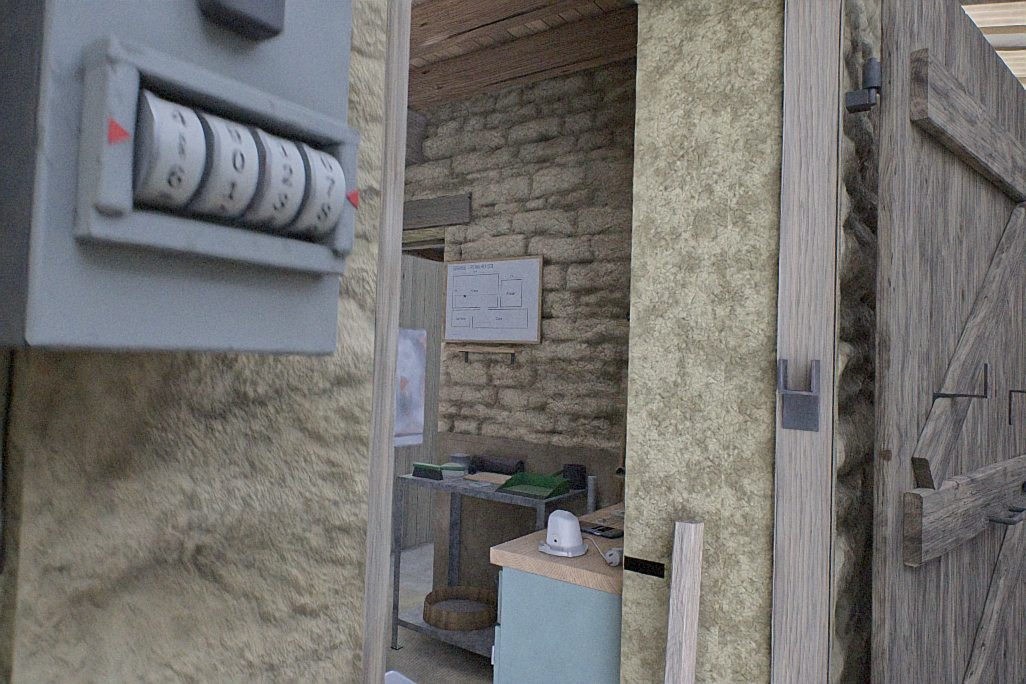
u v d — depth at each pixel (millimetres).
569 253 3157
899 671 1208
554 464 3145
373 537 300
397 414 345
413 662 2964
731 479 1290
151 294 176
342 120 226
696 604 1283
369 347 295
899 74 1207
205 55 187
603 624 1529
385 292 303
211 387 262
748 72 1305
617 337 3013
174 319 181
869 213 1610
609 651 1517
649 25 1430
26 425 190
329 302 223
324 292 222
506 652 1677
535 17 2641
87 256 164
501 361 3367
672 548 1351
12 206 164
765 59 1287
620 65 3065
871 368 1688
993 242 1648
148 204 175
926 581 1306
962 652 1470
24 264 159
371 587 299
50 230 157
